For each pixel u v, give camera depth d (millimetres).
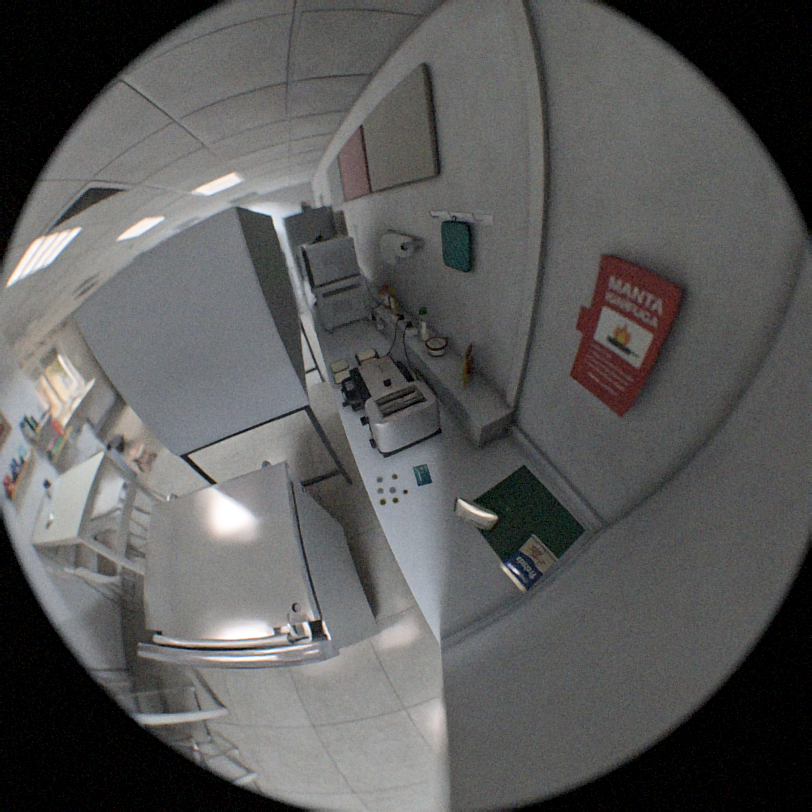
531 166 397
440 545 688
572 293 504
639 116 132
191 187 1339
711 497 131
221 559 615
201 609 452
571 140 287
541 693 85
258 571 602
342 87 706
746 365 158
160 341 689
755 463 73
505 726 61
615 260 323
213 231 592
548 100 253
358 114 988
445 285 1056
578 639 138
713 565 60
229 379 945
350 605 811
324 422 2330
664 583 105
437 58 352
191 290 666
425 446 981
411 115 607
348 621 689
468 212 710
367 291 1987
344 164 1516
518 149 413
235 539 682
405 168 841
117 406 3146
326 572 791
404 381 1121
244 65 262
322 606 590
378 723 545
